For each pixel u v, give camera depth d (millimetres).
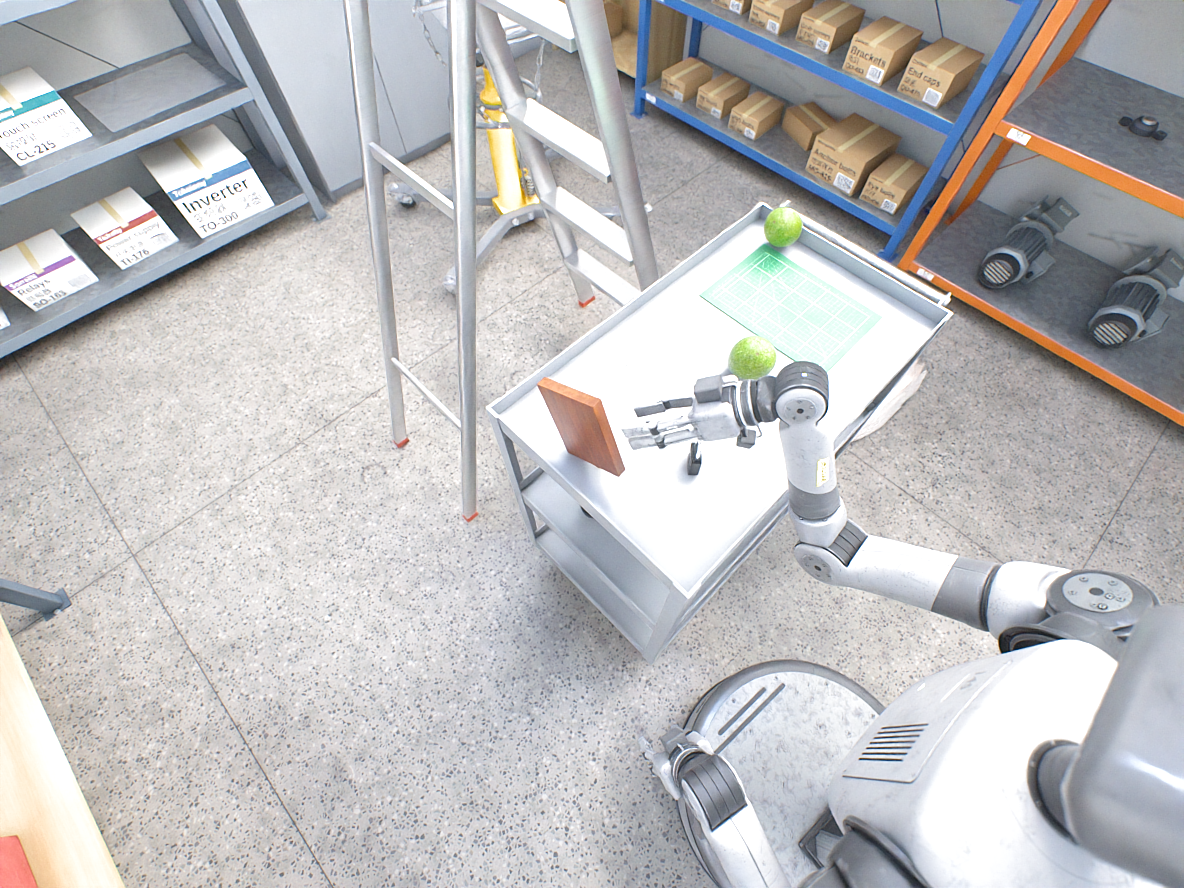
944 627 1565
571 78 2955
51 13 1771
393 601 1587
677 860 1297
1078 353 1904
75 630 1541
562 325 2103
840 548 828
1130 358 1895
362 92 1020
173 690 1468
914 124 2311
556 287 2201
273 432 1861
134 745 1404
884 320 1087
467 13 773
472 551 1663
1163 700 326
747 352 914
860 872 479
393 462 1809
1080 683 503
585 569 1485
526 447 916
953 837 446
